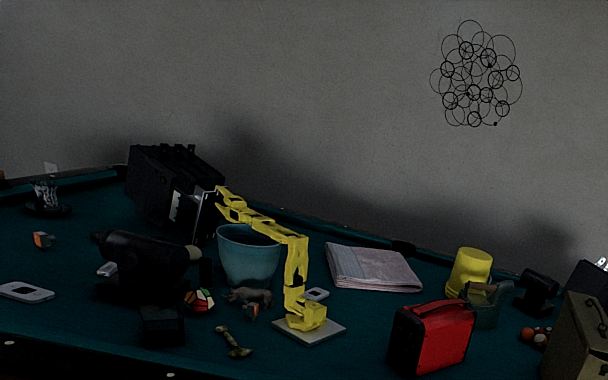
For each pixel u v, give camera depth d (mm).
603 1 2524
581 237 3193
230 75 2586
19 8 2380
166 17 2437
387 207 3006
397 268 1774
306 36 2518
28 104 2594
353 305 1488
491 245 3180
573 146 2890
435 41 2567
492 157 2893
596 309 1298
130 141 2719
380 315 1485
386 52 2578
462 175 2935
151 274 1172
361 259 1742
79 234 1344
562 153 2907
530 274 1896
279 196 2928
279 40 2519
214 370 953
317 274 1610
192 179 1395
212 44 2509
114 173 1748
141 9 2414
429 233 3110
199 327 1130
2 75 2518
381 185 2934
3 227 1251
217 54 2533
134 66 2536
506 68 2654
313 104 2683
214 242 1578
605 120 2827
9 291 1011
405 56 2593
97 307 1075
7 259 1130
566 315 1325
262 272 1337
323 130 2755
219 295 1288
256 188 2895
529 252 3223
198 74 2574
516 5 2508
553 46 2615
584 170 2968
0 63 2491
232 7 2434
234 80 2599
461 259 1723
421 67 2625
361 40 2543
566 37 2597
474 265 1715
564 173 2969
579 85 2722
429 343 1194
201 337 1098
